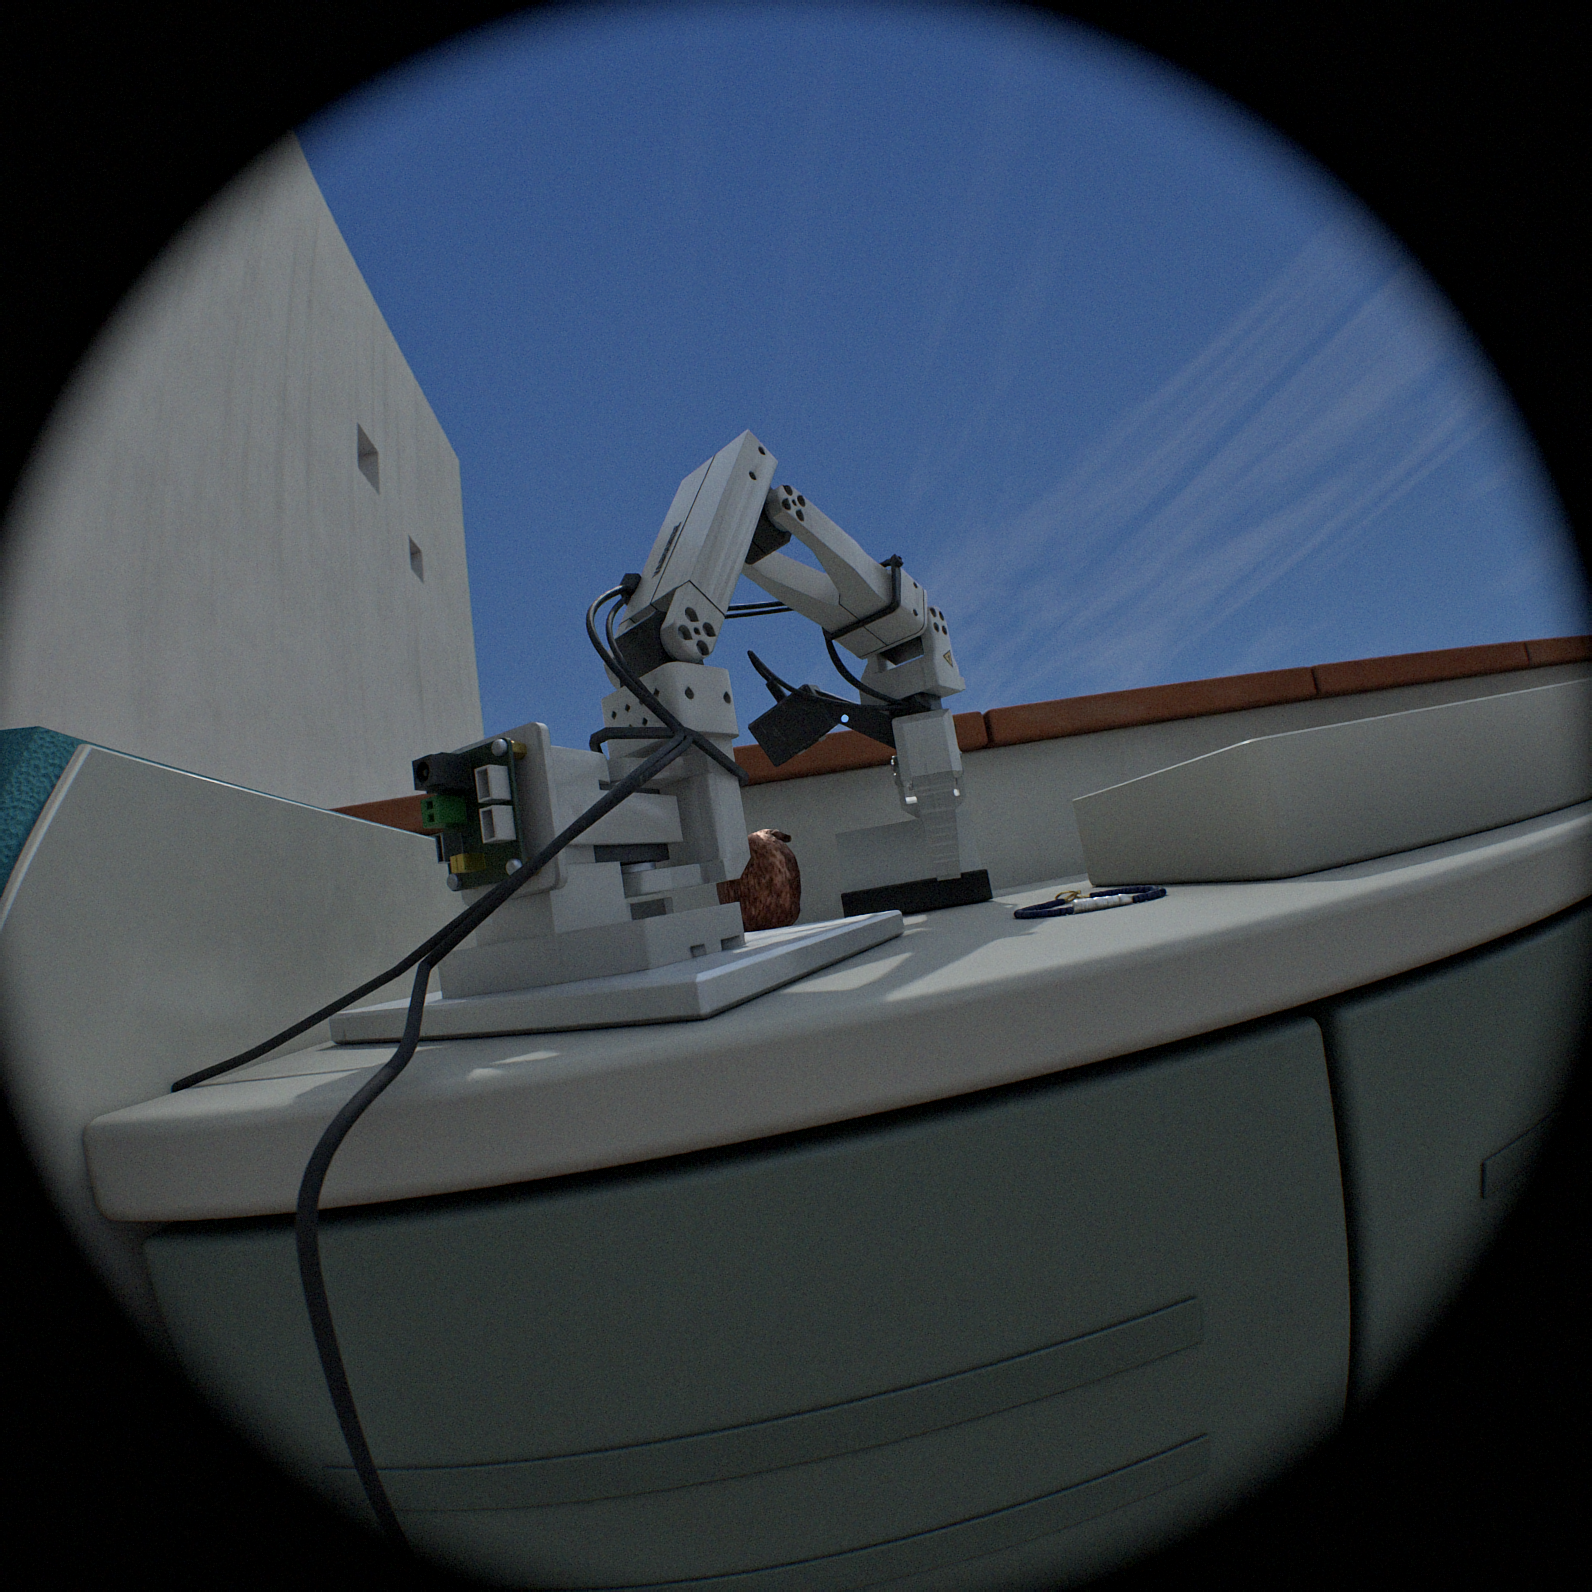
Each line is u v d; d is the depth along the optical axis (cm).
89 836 15.1
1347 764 24.1
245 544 126.6
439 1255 14.5
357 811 54.7
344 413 178.6
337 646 163.0
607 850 25.0
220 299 117.7
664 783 29.5
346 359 181.8
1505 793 24.0
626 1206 15.0
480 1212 14.8
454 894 41.4
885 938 28.5
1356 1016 17.4
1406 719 24.3
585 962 21.7
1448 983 17.8
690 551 31.5
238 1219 15.0
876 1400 14.8
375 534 194.1
